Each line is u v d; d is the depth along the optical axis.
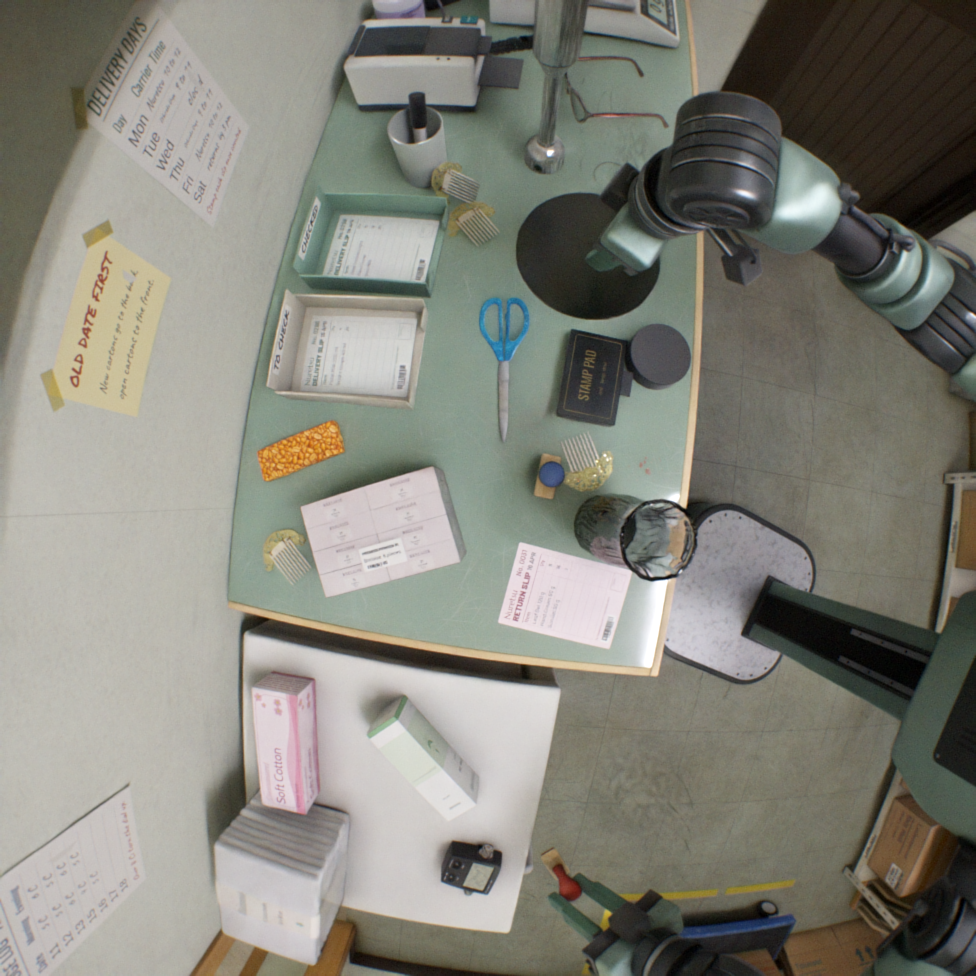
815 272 1.345
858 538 1.333
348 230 0.550
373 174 0.555
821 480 1.337
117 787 0.335
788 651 0.879
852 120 0.842
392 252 0.549
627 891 1.326
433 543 0.468
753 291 1.347
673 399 0.547
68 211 0.230
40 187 0.198
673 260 0.549
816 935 1.271
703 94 0.194
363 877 0.543
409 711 0.523
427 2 0.539
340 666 0.548
